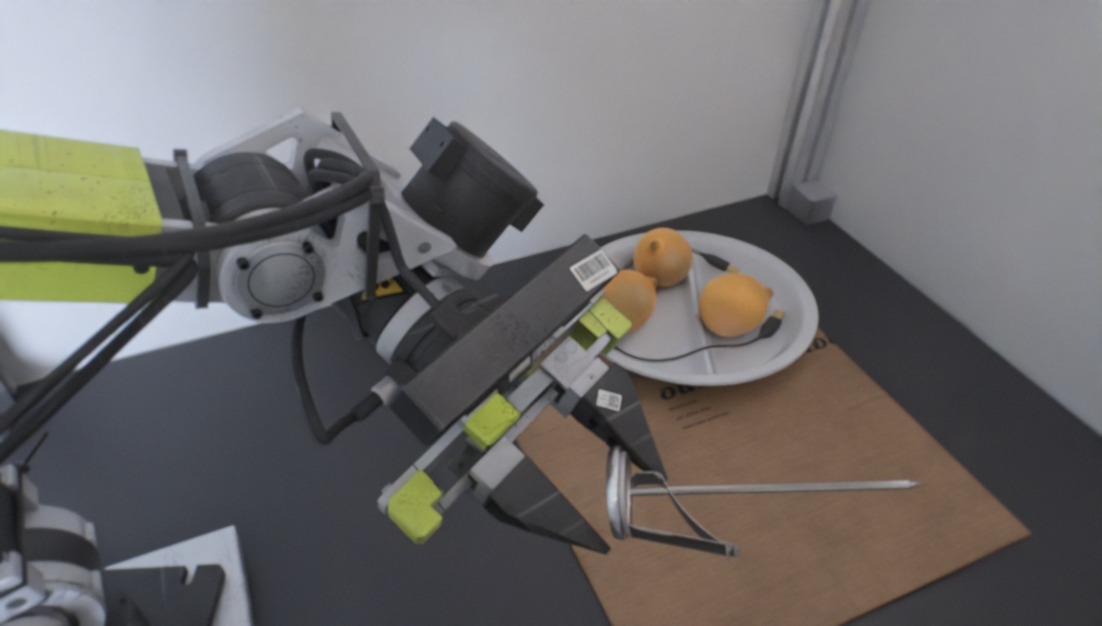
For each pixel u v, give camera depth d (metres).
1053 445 0.675
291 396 0.709
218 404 0.702
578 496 0.624
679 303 0.796
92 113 0.596
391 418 0.690
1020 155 0.683
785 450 0.662
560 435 0.672
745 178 0.941
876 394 0.712
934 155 0.769
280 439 0.672
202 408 0.698
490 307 0.398
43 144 0.301
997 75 0.683
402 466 0.651
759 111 0.880
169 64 0.596
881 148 0.830
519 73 0.724
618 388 0.380
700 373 0.698
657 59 0.777
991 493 0.637
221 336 0.769
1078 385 0.692
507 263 0.863
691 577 0.572
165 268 0.303
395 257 0.331
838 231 0.914
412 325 0.372
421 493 0.345
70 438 0.671
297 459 0.656
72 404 0.700
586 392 0.374
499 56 0.704
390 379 0.375
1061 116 0.640
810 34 0.827
